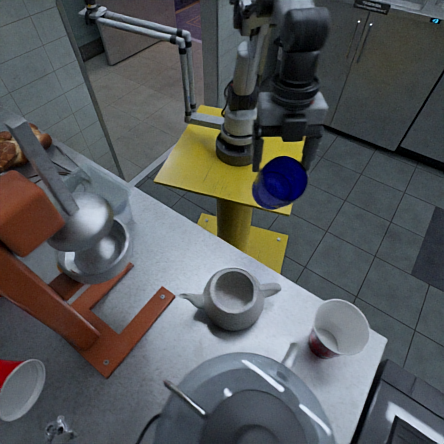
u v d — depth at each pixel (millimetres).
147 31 828
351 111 2195
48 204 342
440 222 1900
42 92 1248
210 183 975
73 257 500
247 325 597
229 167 1019
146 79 2902
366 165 2212
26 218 327
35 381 563
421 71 1790
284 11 393
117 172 1836
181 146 1081
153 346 608
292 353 435
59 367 584
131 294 673
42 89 1242
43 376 564
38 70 1195
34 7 1086
